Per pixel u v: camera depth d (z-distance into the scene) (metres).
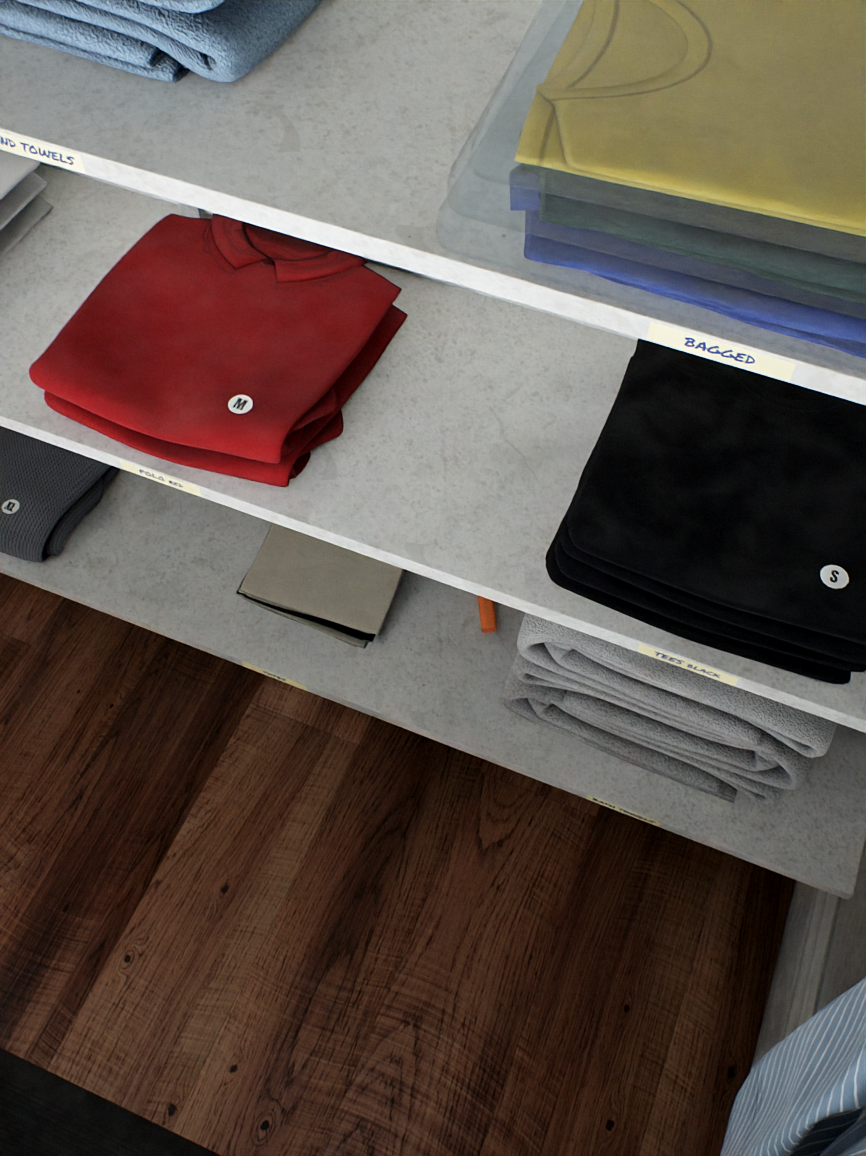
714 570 0.861
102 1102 1.455
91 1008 1.519
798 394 0.967
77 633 1.832
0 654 1.810
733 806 1.207
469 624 1.327
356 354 1.031
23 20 0.752
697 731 1.120
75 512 1.370
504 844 1.644
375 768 1.707
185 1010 1.518
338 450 1.023
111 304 1.056
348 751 1.722
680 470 0.913
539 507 0.990
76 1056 1.486
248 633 1.320
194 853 1.635
